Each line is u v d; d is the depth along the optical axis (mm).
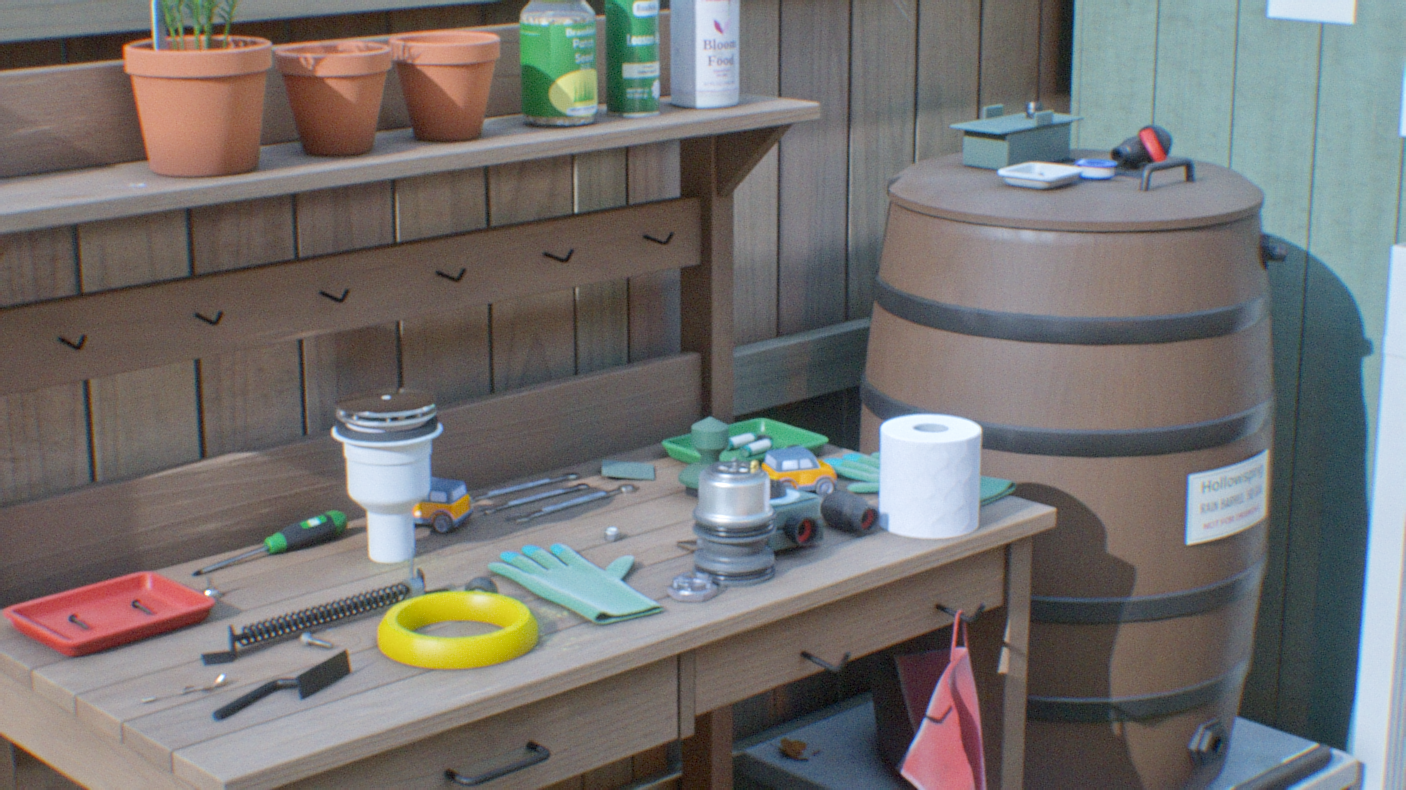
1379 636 3222
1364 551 3317
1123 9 3463
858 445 3472
